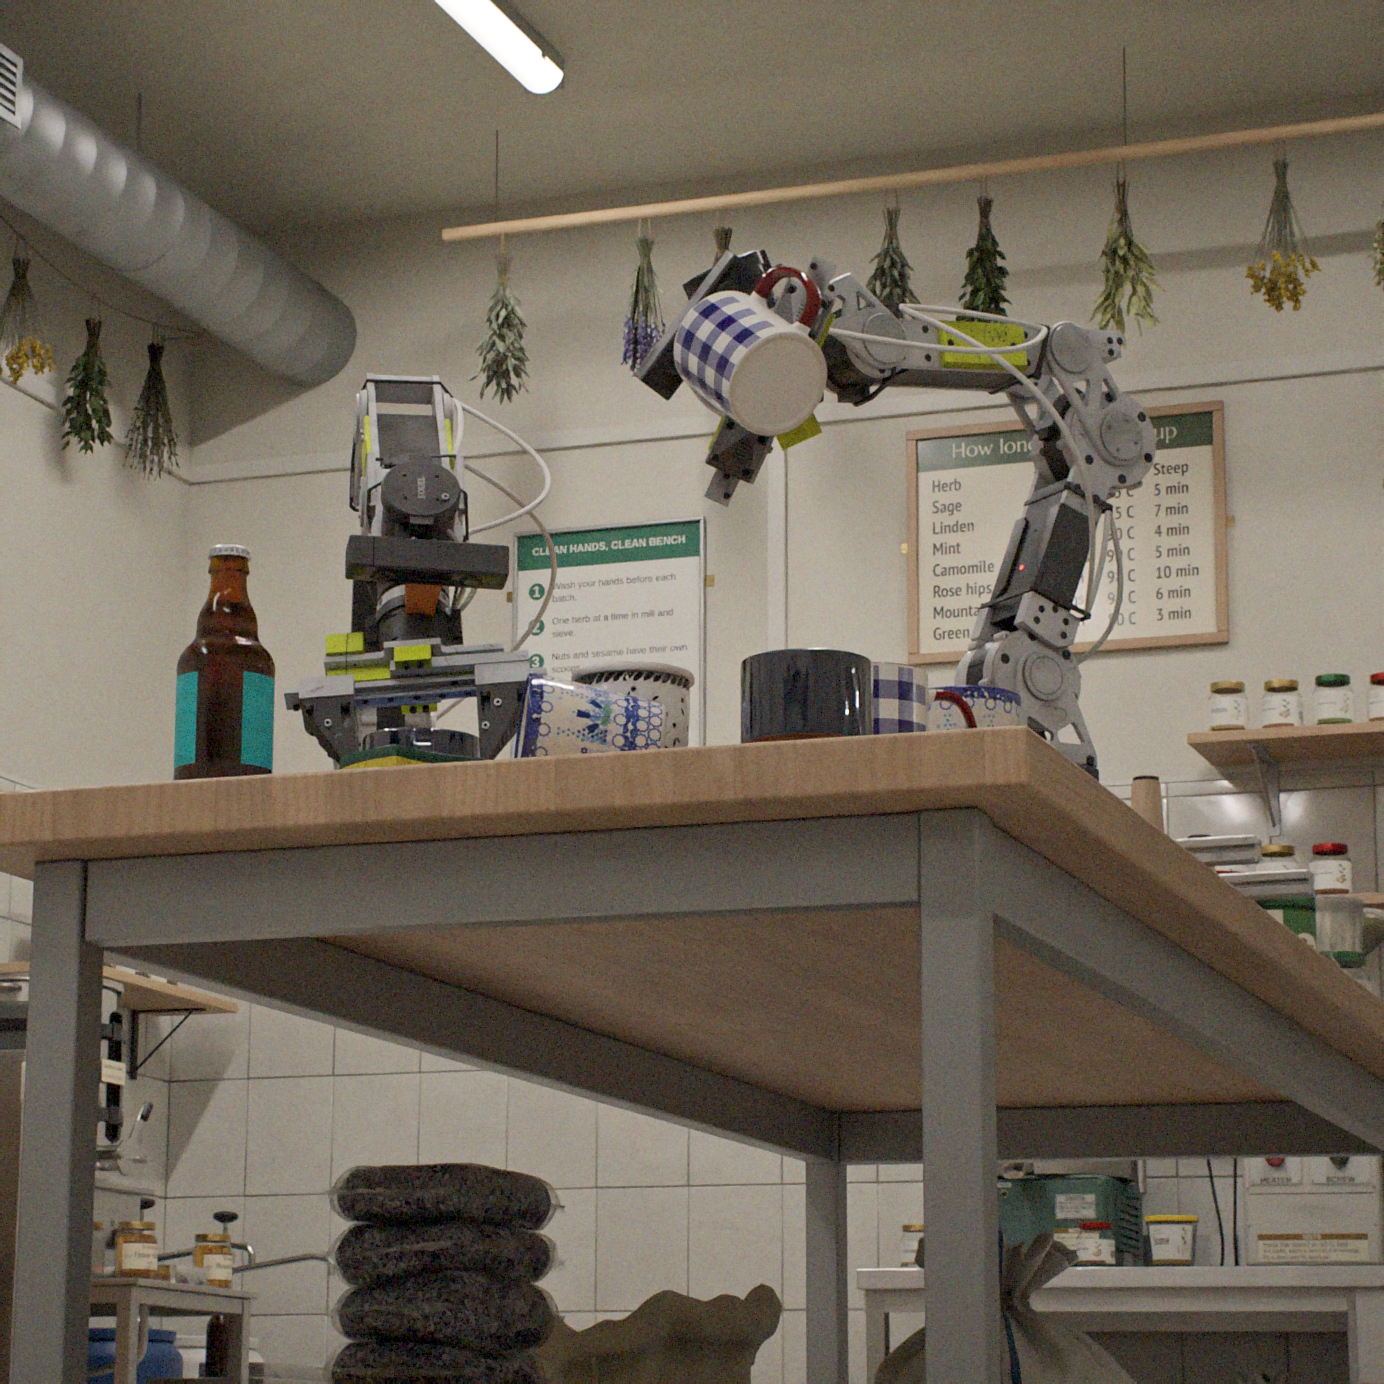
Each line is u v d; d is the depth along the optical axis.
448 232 7.875
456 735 2.807
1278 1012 3.435
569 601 8.080
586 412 8.161
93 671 7.998
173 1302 6.785
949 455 7.831
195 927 2.646
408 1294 2.826
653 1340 3.150
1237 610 7.556
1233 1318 7.256
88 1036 2.676
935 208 7.960
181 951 2.831
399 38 7.413
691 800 2.460
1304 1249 6.908
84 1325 2.645
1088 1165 7.051
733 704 7.906
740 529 7.978
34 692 7.751
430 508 2.881
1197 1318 7.280
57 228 7.407
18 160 7.083
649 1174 7.771
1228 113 7.767
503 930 3.008
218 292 7.839
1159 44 7.418
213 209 7.826
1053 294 7.827
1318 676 7.263
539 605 8.104
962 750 2.400
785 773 2.440
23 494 7.762
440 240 8.373
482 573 2.872
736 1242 7.676
